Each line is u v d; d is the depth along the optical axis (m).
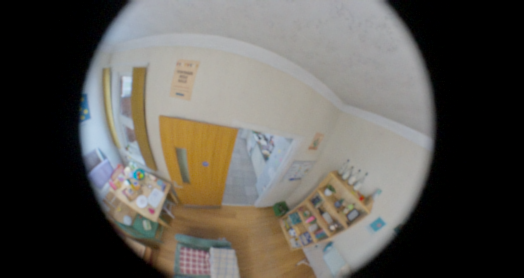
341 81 0.633
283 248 0.753
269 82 0.933
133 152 0.791
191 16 0.258
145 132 0.687
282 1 0.164
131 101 0.454
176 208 0.967
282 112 1.079
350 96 0.782
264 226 1.304
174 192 1.187
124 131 0.652
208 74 0.776
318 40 0.337
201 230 0.817
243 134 5.370
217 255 0.299
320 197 1.049
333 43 0.290
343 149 1.144
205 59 0.712
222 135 0.923
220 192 1.260
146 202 0.399
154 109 0.707
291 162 1.388
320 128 1.317
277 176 1.493
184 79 0.723
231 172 2.769
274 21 0.319
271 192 1.648
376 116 0.616
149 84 0.586
